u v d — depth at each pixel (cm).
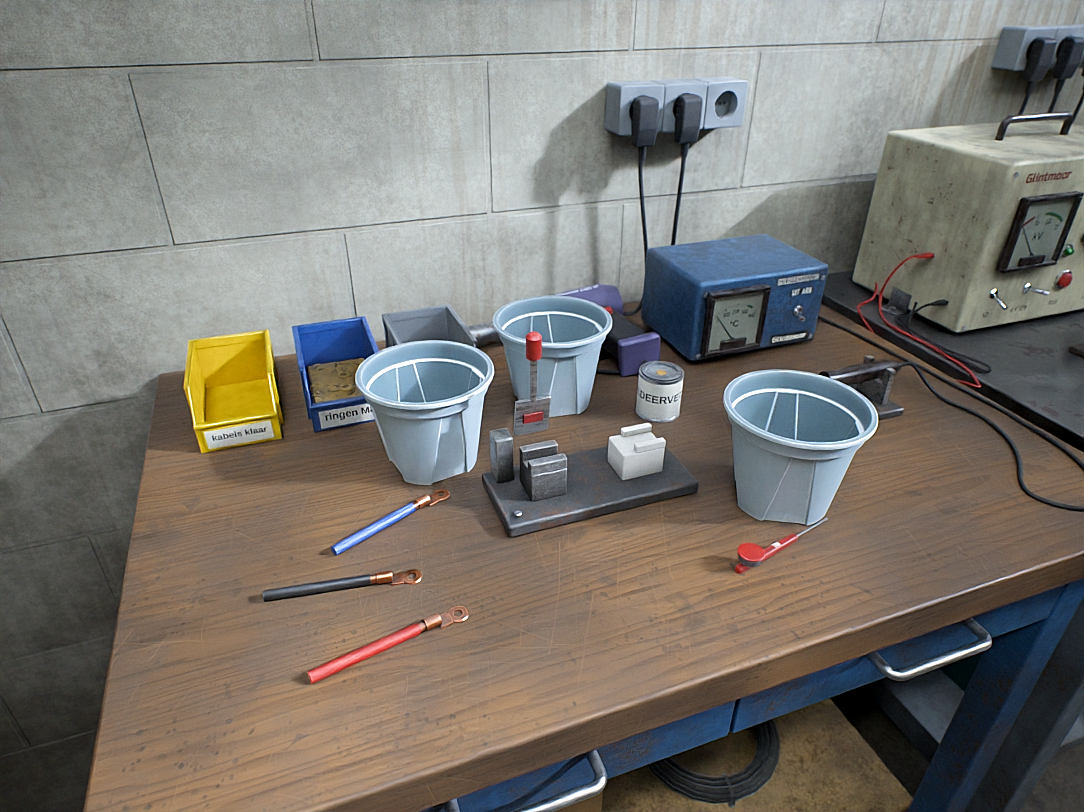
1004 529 74.4
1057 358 107.4
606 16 100.2
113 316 96.9
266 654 60.4
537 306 96.5
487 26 95.5
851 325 117.0
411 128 98.5
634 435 80.1
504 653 60.6
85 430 103.1
